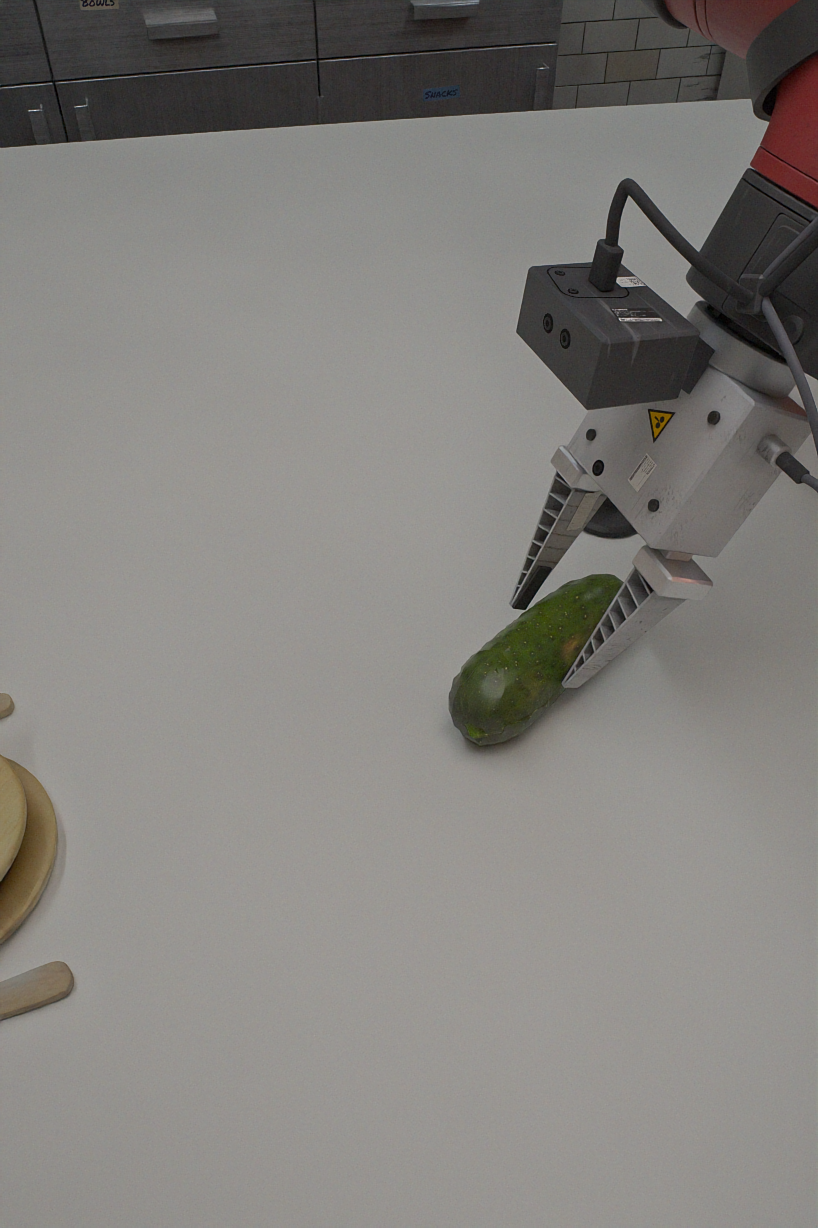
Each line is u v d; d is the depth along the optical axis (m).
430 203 0.987
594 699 0.548
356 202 0.988
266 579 0.612
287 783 0.509
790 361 0.376
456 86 1.947
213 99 1.857
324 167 1.048
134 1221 0.371
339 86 1.895
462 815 0.496
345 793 0.505
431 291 0.863
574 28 2.534
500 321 0.828
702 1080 0.407
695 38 2.625
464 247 0.921
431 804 0.500
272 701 0.546
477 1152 0.388
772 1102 0.401
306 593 0.604
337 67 1.869
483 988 0.435
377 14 1.818
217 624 0.586
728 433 0.416
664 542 0.450
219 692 0.550
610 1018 0.425
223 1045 0.417
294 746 0.525
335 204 0.984
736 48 0.411
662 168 1.051
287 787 0.507
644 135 1.115
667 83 2.698
